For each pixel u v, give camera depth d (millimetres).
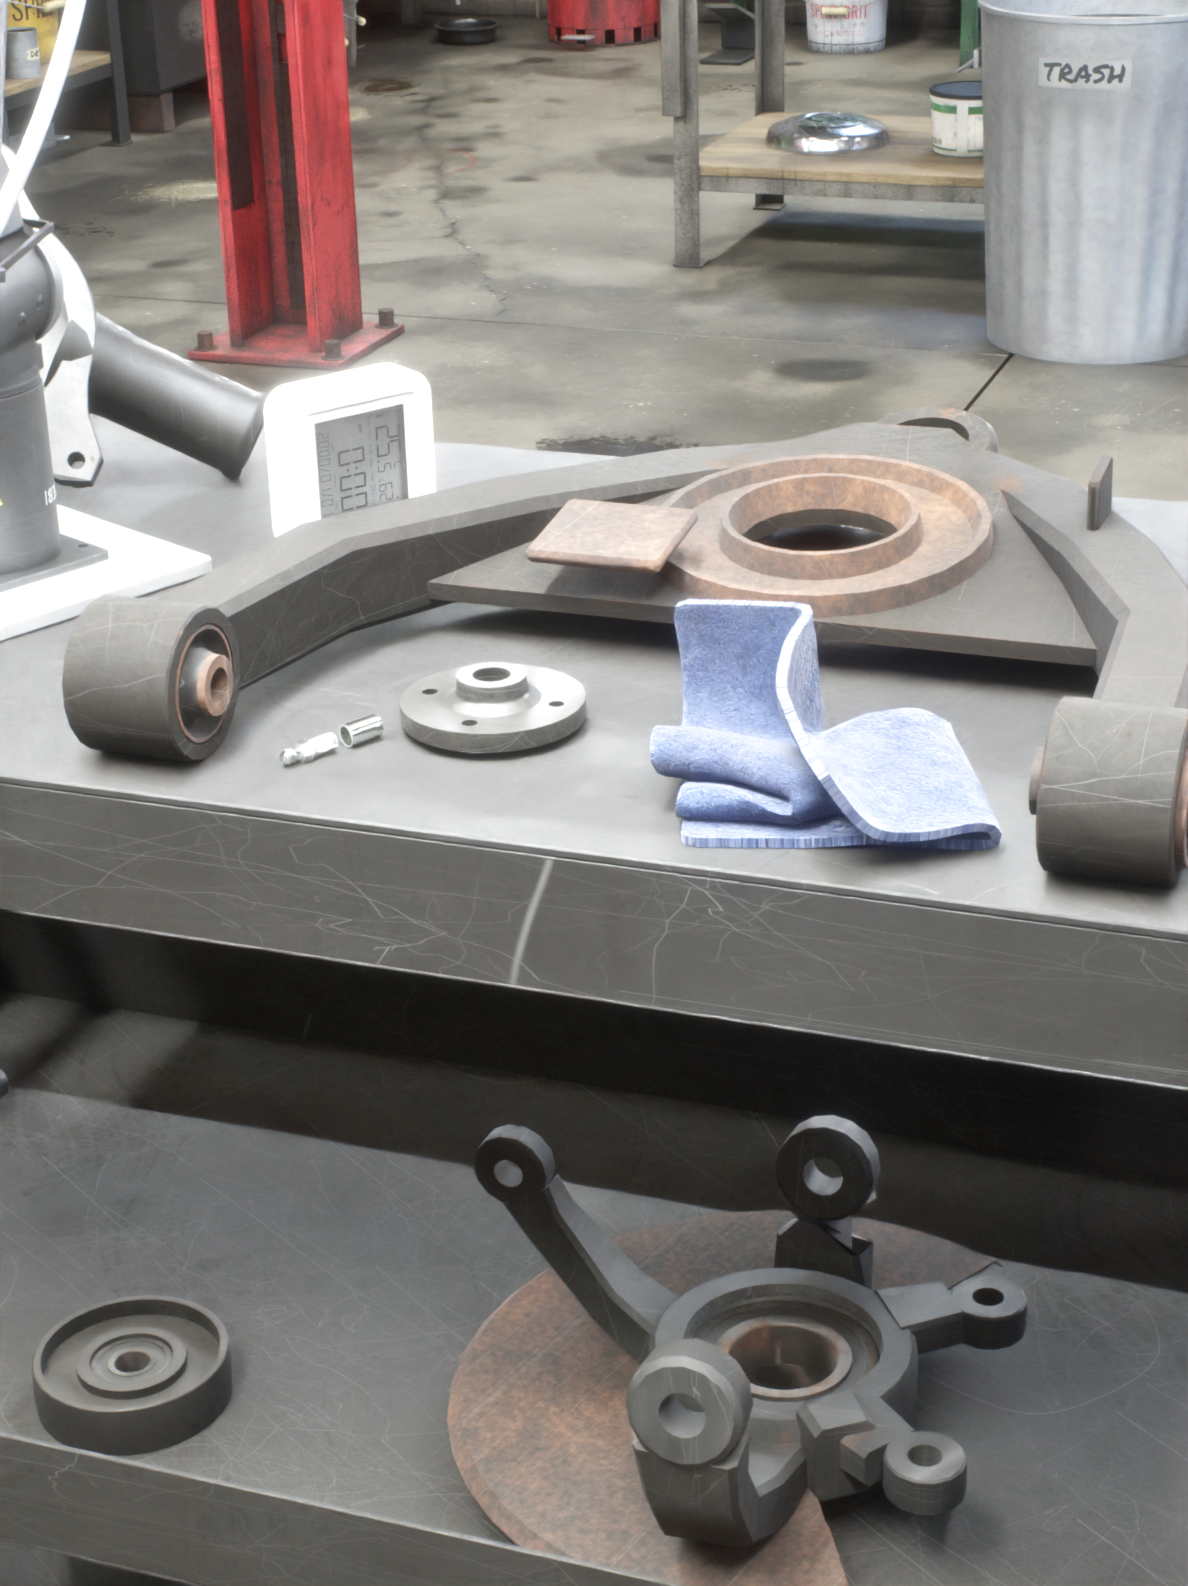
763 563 1160
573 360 4796
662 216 5843
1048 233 4610
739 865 975
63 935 1686
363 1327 1376
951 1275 1347
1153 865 927
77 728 1061
